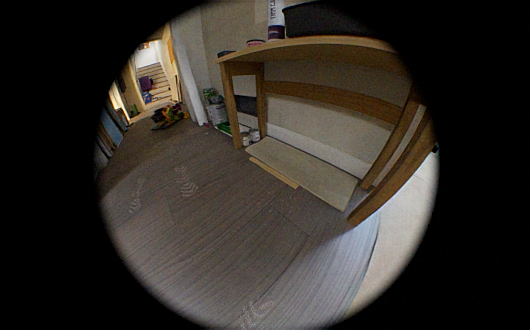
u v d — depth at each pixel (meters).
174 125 1.141
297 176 0.504
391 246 0.254
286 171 0.531
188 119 1.258
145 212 0.368
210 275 0.244
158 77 3.201
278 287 0.228
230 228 0.352
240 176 0.531
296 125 0.641
